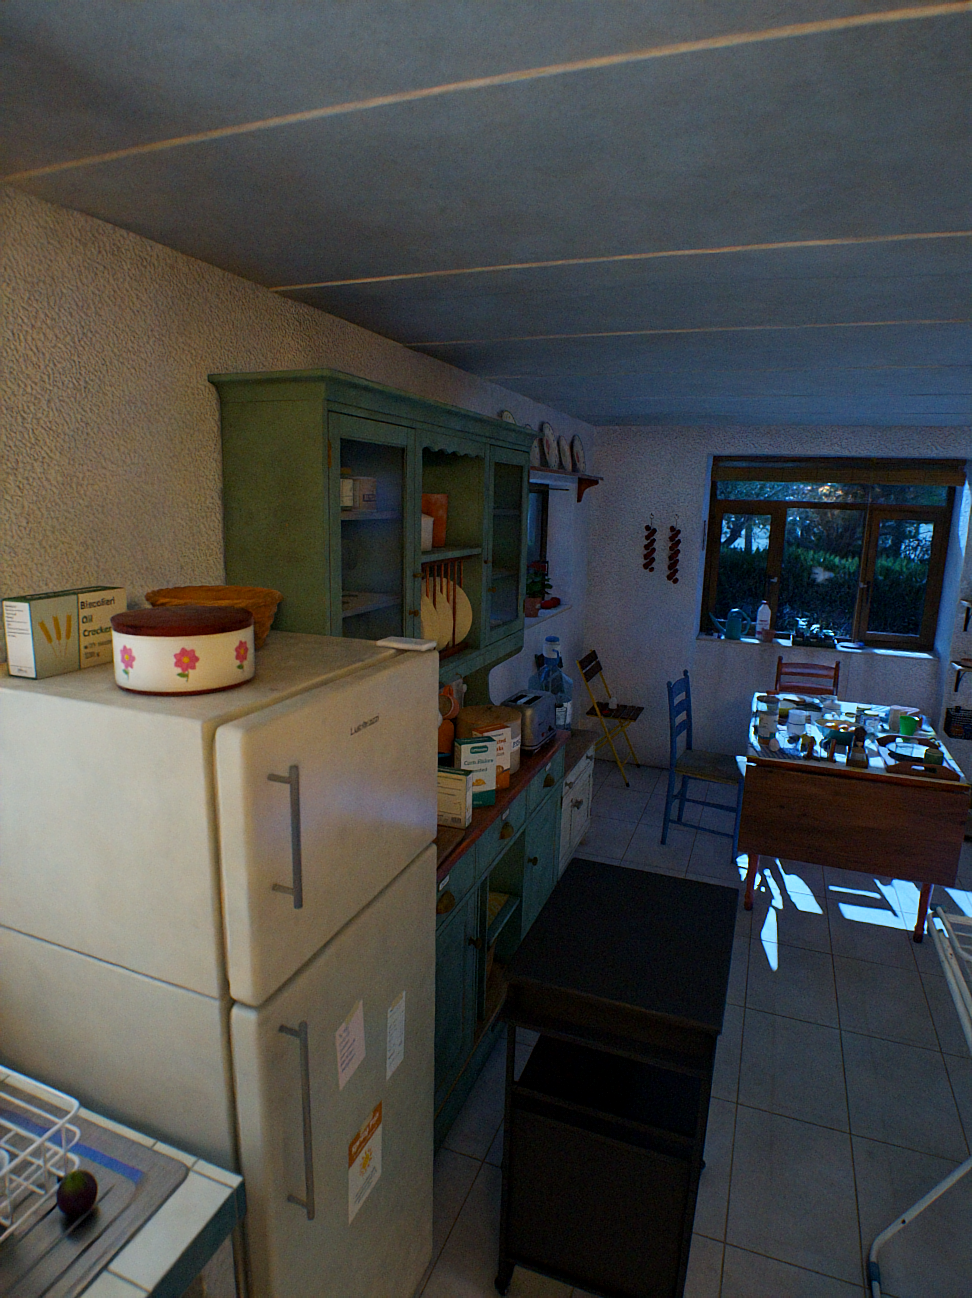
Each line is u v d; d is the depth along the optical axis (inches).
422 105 36.75
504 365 111.85
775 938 127.17
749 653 204.05
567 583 192.32
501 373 119.12
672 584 199.27
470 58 33.01
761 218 51.00
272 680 46.22
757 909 136.37
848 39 30.05
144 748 39.33
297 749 41.03
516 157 42.93
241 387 65.41
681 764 159.83
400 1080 58.47
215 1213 37.60
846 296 69.12
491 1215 75.91
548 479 165.15
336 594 68.27
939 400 131.41
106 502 57.21
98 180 46.15
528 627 158.84
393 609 85.49
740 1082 94.69
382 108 37.11
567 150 41.86
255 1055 40.56
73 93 36.23
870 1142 85.43
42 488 51.90
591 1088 65.42
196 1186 39.04
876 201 47.18
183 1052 42.67
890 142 39.27
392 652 56.02
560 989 58.16
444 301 75.88
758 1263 71.10
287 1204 44.25
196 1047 42.17
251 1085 41.10
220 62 33.57
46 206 49.76
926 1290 68.25
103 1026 44.94
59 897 44.19
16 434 49.69
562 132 39.75
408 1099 60.35
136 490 59.81
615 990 57.87
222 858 38.84
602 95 35.35
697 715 212.33
